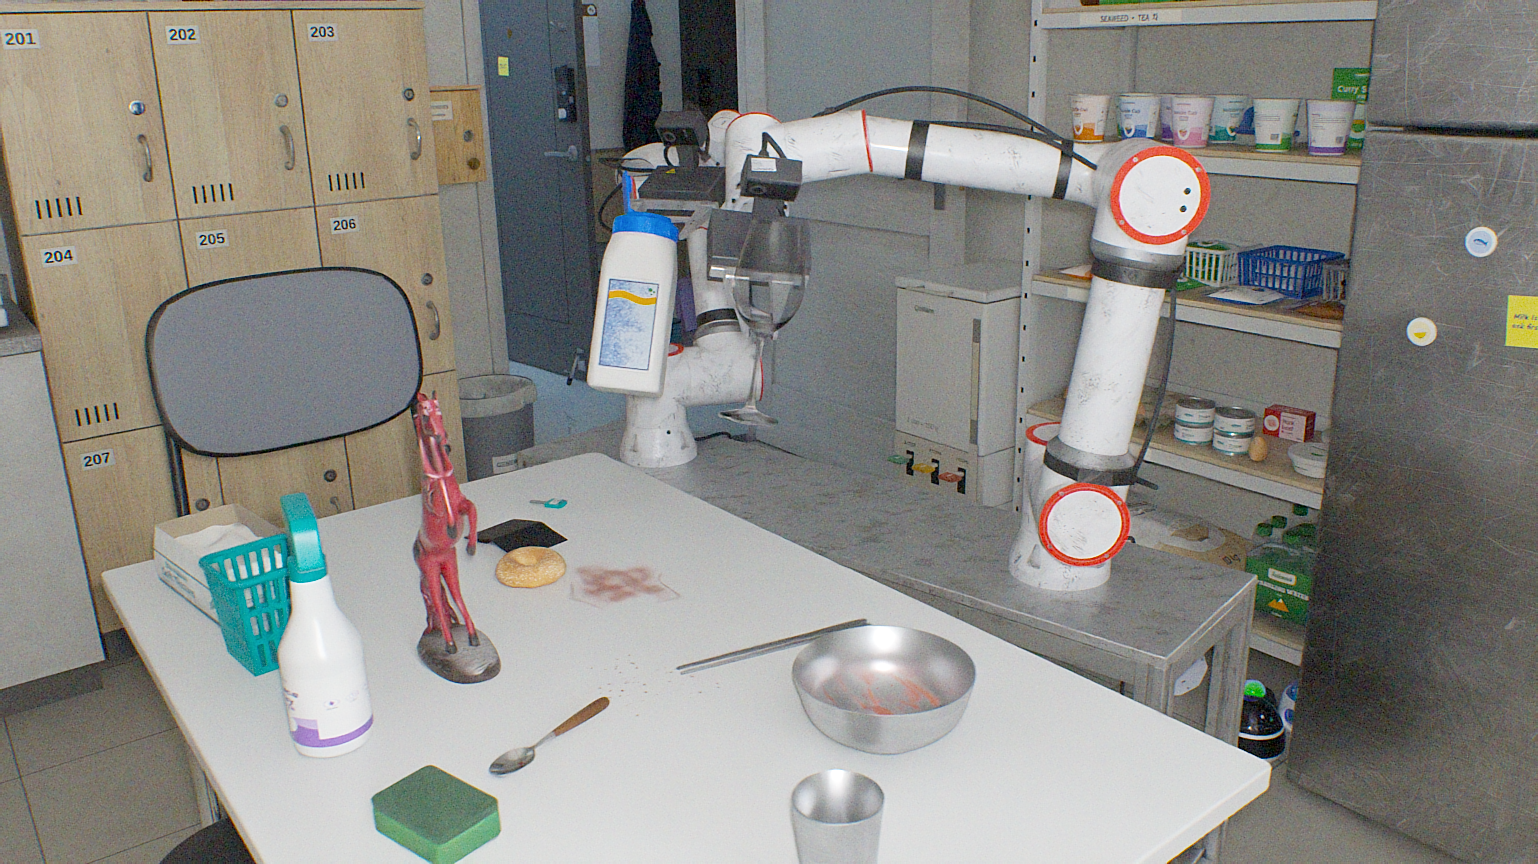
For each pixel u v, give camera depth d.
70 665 2.553
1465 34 1.691
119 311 2.605
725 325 2.243
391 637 1.318
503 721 1.145
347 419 2.037
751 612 1.363
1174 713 2.501
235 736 1.123
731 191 1.450
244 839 0.997
